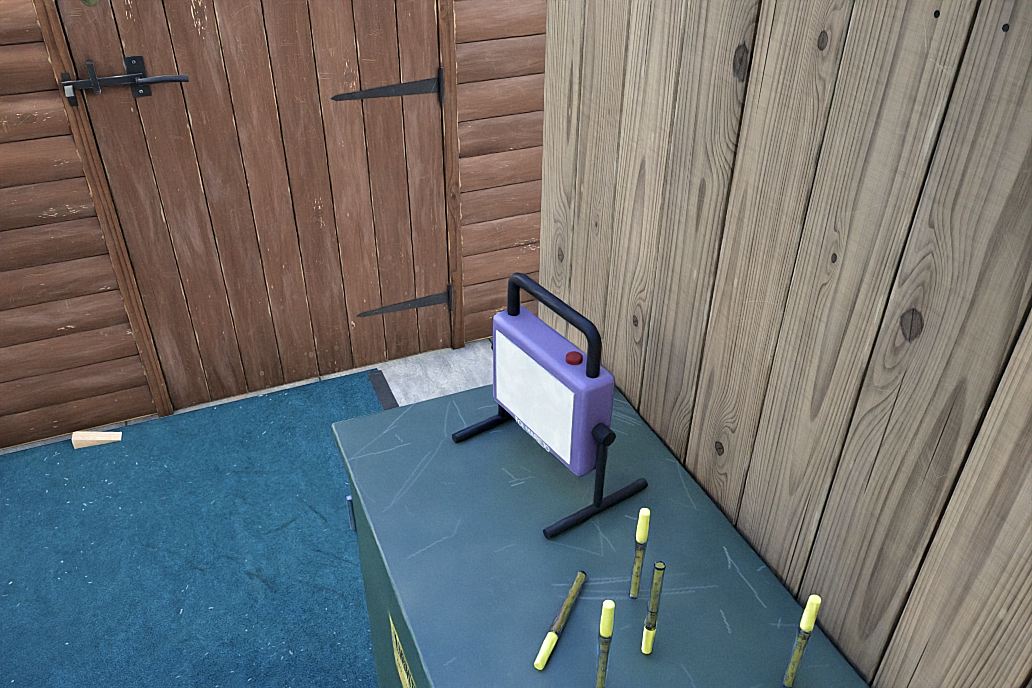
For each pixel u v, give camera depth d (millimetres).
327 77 2284
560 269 1240
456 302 2840
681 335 959
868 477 723
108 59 2062
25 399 2449
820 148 695
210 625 2021
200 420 2636
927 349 632
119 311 2414
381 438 1051
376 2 2228
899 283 643
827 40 658
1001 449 591
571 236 1181
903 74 597
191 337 2546
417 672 910
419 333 2857
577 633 820
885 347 671
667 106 883
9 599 2083
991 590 627
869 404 702
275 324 2630
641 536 798
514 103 2532
